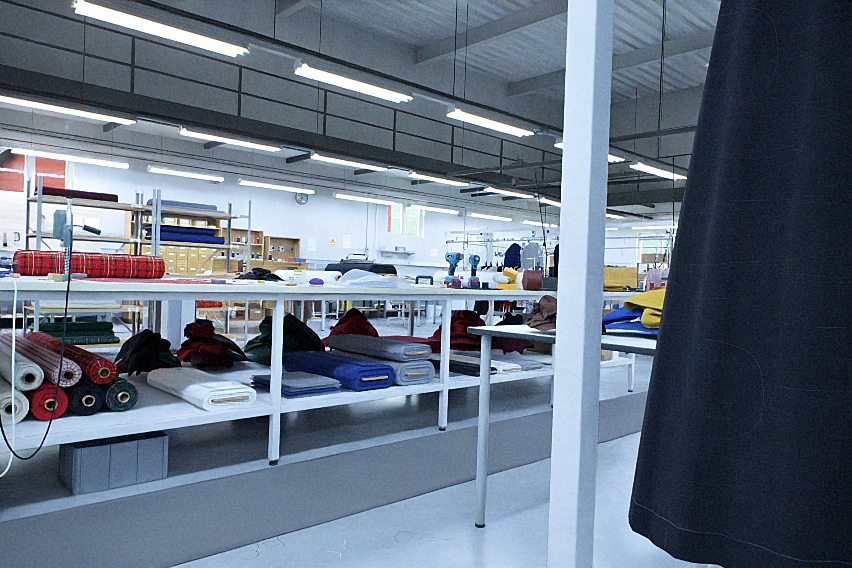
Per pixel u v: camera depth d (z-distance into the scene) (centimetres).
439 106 1563.6
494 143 1713.1
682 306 76.0
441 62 1563.4
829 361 63.1
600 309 91.5
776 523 66.3
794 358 64.9
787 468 65.3
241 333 946.5
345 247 1378.1
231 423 386.7
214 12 1155.9
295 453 327.2
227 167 1175.9
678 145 1743.7
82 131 1010.7
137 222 721.6
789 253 66.9
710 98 74.0
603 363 514.5
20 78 831.8
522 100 1791.5
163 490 264.4
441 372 387.3
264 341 455.2
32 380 260.3
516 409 458.5
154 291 263.4
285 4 1231.5
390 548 217.0
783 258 67.5
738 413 70.7
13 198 948.6
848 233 62.4
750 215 69.8
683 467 74.0
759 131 69.4
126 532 221.3
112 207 693.4
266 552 210.6
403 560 208.2
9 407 258.1
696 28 1338.6
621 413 454.6
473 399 490.9
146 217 1070.0
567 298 90.9
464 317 603.0
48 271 338.8
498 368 435.1
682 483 73.9
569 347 90.5
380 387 358.7
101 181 1032.6
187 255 1103.5
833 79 63.0
